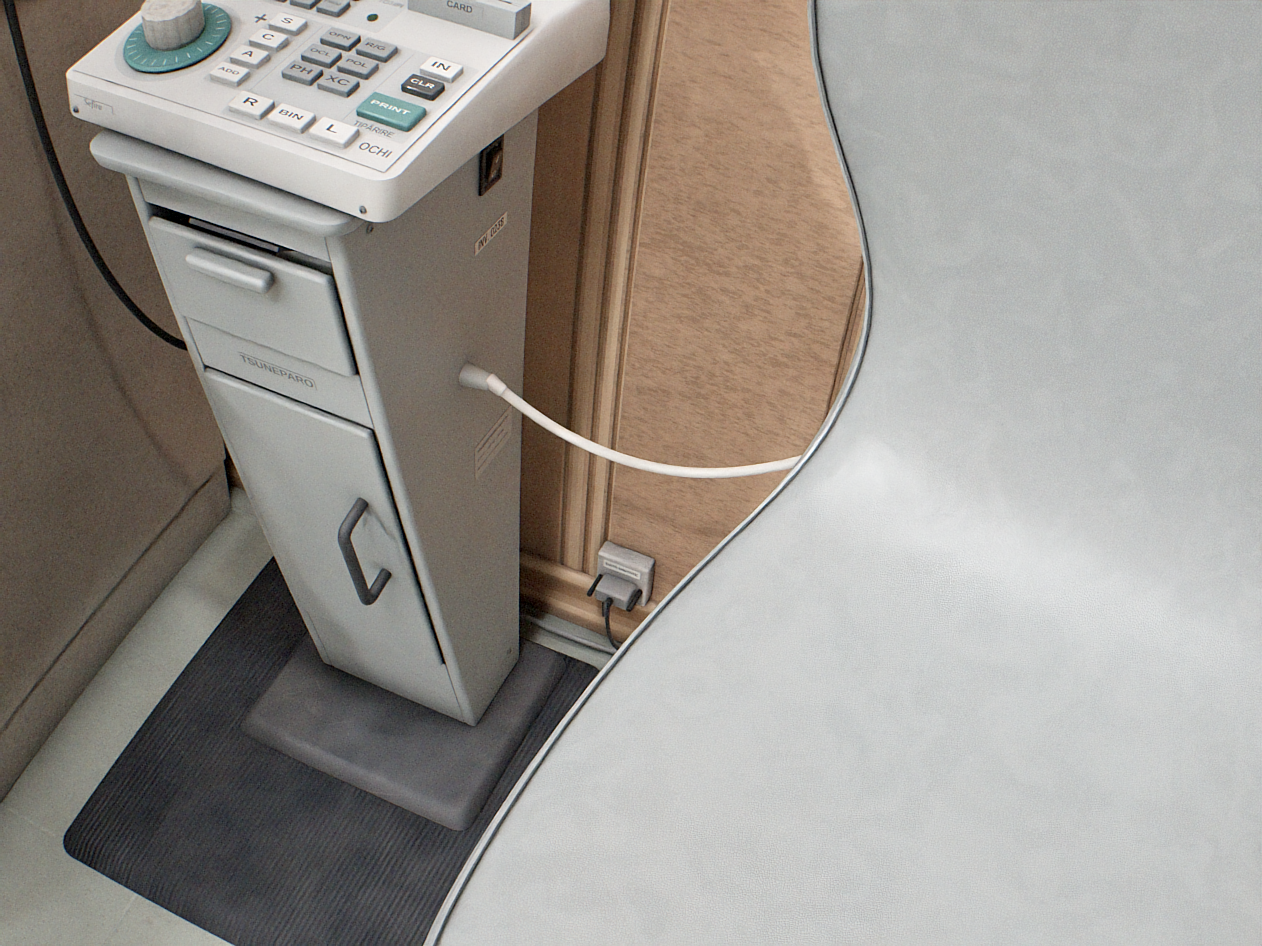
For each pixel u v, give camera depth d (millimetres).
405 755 1138
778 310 1010
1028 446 724
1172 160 602
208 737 1106
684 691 663
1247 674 734
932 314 698
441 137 635
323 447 830
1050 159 616
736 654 683
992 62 590
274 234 665
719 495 1158
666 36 871
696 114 909
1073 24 569
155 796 1055
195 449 1170
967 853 640
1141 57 572
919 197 652
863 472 742
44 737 1058
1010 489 733
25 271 833
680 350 1059
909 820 644
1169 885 656
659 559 1233
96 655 1111
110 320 964
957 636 716
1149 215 624
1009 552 736
